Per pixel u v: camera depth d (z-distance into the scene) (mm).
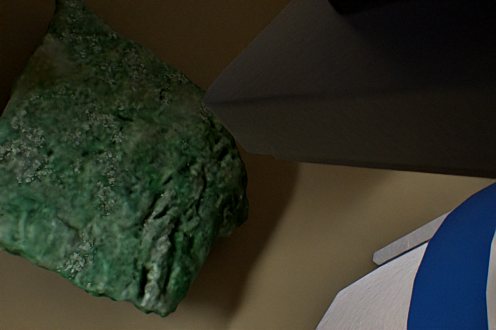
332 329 193
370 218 234
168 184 183
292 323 208
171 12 236
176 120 191
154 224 177
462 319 135
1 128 166
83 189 171
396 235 236
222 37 240
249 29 246
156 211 179
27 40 210
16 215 161
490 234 139
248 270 209
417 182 249
